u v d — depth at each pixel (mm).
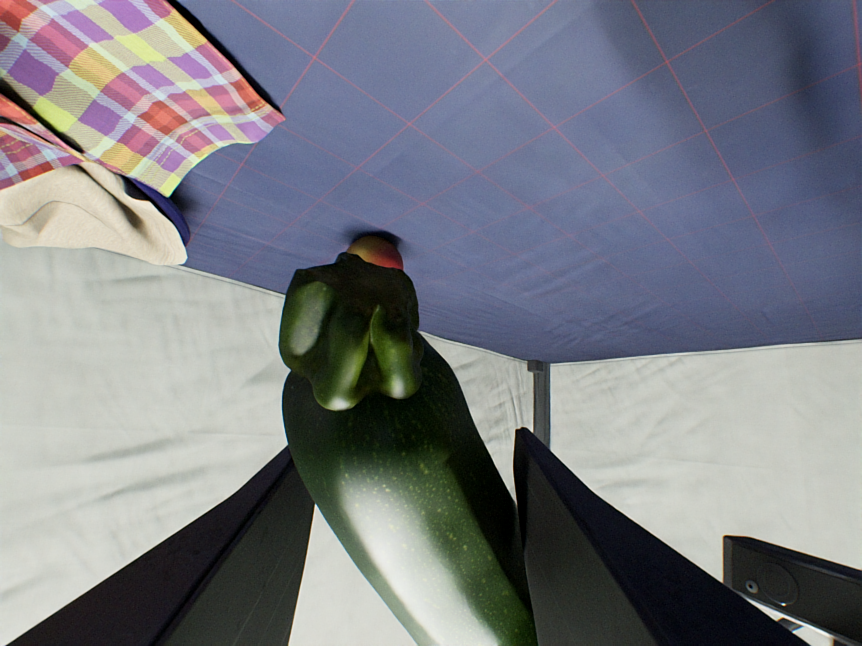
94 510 416
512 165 267
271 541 66
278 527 68
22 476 387
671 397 766
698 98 205
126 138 233
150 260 349
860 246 337
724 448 692
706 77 193
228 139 257
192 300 502
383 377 58
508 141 245
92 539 412
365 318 52
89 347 433
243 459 520
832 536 573
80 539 406
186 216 371
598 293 489
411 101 221
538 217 329
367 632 602
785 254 360
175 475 466
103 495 422
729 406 700
